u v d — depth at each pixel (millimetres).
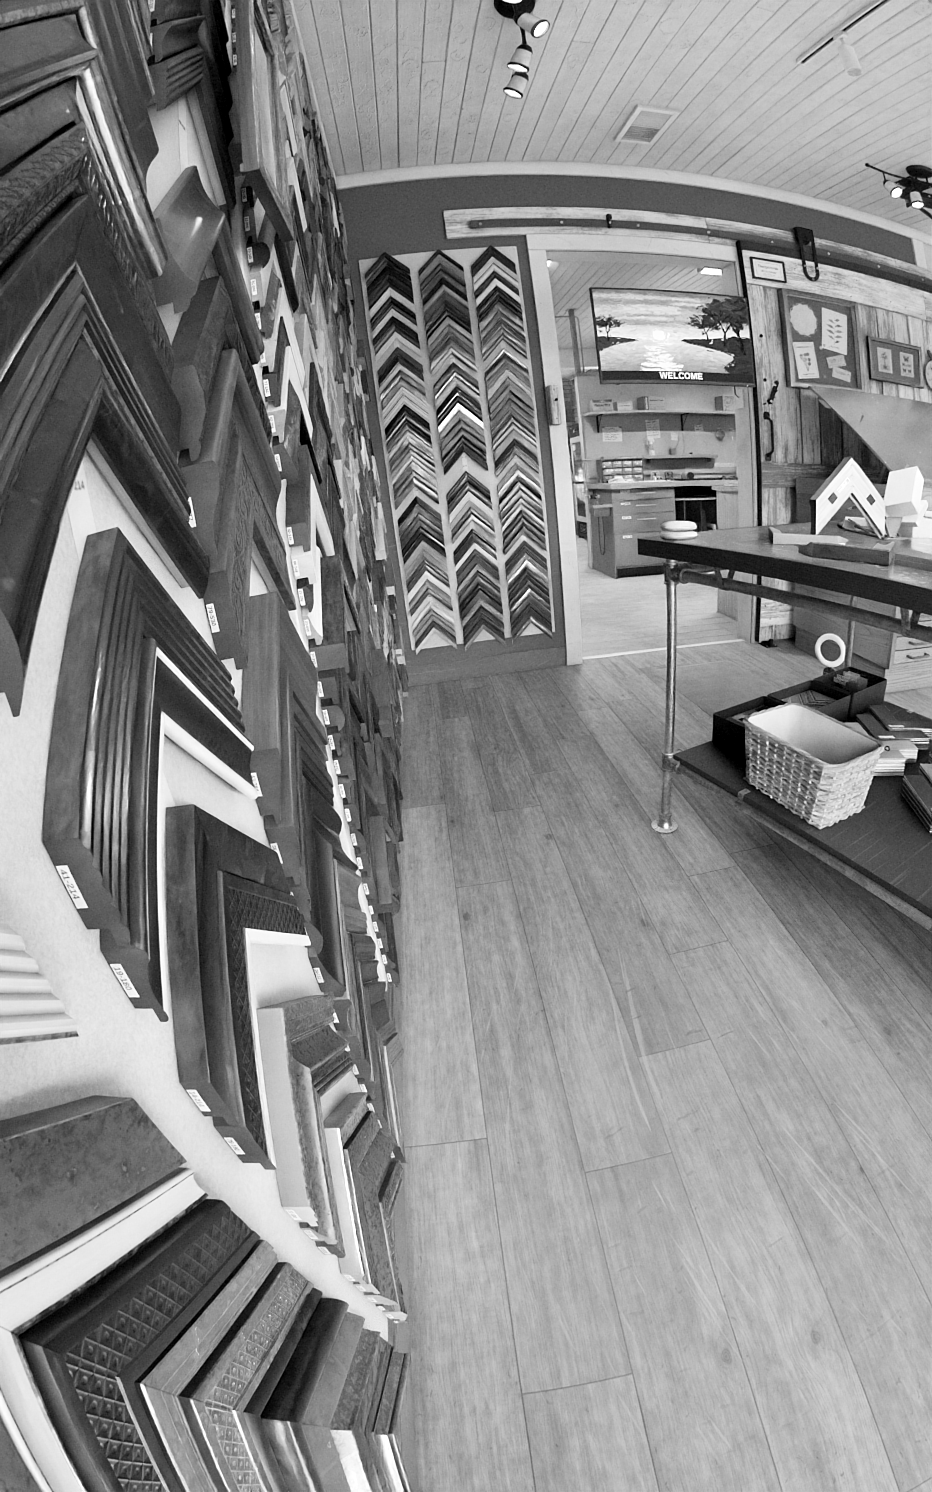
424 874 1677
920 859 1018
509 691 2947
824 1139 768
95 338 223
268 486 562
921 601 750
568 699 2760
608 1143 872
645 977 1217
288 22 731
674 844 1645
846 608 954
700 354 2394
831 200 2098
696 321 2323
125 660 255
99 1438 77
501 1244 727
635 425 5413
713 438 5490
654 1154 834
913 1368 343
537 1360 539
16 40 90
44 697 216
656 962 1252
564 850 1699
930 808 1085
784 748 1234
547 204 2209
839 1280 531
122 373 254
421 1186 839
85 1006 206
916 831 1102
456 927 1458
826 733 1317
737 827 1668
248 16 287
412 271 2326
